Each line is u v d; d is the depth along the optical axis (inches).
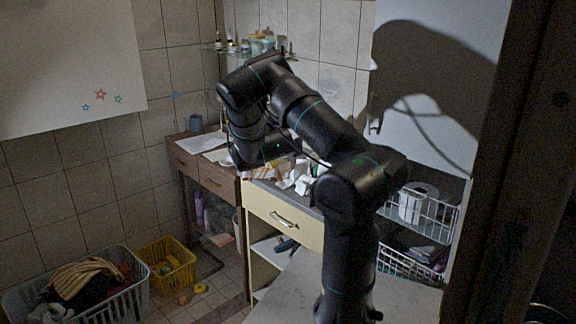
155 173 86.45
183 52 81.67
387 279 42.84
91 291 69.89
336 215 30.41
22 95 58.22
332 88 65.89
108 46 64.25
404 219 48.26
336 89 65.23
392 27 39.51
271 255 71.30
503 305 47.33
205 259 95.87
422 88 39.14
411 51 38.79
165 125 84.31
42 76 59.19
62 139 70.95
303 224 58.10
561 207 42.74
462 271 47.57
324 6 61.84
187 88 85.06
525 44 36.48
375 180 30.24
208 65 86.80
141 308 80.10
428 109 39.37
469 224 43.07
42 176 70.70
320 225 55.20
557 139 39.73
